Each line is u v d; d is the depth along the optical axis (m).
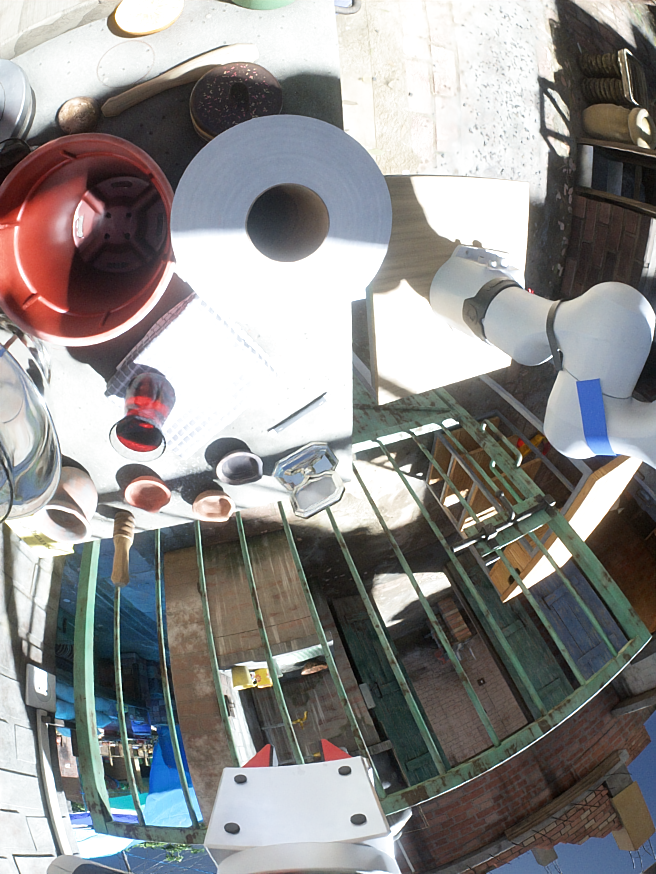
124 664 2.789
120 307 0.257
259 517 2.004
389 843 0.053
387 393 0.715
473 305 0.507
